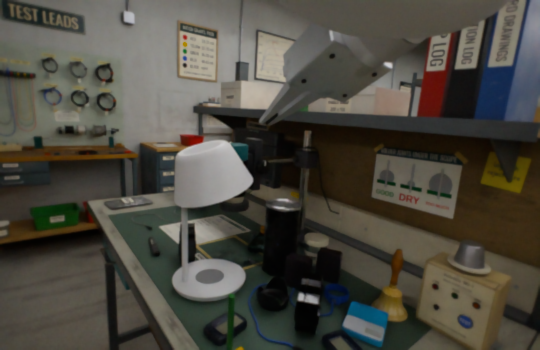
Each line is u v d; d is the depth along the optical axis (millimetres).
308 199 1320
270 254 837
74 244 2886
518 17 530
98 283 2289
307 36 316
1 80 2526
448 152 896
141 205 1376
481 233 846
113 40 2993
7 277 2286
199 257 922
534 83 654
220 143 710
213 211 1352
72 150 2778
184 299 715
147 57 3218
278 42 4225
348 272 893
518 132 532
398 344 617
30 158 2335
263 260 867
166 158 2982
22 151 2552
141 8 3090
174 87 3460
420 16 158
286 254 830
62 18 2709
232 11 3717
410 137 982
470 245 628
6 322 1830
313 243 879
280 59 4305
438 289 659
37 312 1934
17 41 2557
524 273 748
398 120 702
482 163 830
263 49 4093
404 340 629
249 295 748
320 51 297
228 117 1614
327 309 714
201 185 650
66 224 2698
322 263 831
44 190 2884
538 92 697
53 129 2814
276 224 813
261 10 3968
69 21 2744
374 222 1070
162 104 3413
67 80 2806
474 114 616
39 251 2709
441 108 644
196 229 1134
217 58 3698
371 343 611
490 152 813
